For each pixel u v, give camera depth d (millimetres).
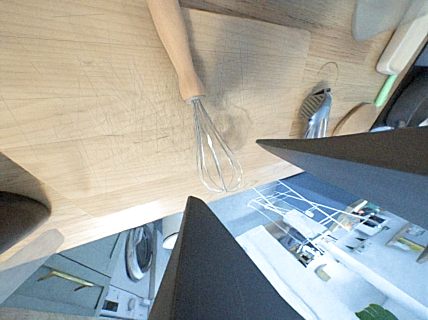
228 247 57
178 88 113
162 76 104
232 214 1990
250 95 145
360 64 223
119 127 110
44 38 73
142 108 109
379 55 231
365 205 1424
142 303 660
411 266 1786
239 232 2465
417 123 411
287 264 1951
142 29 87
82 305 379
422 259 1770
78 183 119
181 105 121
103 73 90
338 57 195
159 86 106
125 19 82
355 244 2153
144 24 86
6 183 113
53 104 87
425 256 1759
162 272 1026
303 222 2699
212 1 108
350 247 2075
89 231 172
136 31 86
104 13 77
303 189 1665
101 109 99
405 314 2323
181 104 120
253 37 116
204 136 148
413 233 2248
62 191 117
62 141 99
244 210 2086
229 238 63
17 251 147
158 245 1161
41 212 128
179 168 156
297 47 139
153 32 89
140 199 156
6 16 66
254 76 135
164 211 210
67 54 79
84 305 384
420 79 308
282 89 159
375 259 1910
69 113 93
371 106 293
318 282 1707
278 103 167
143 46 91
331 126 289
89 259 447
